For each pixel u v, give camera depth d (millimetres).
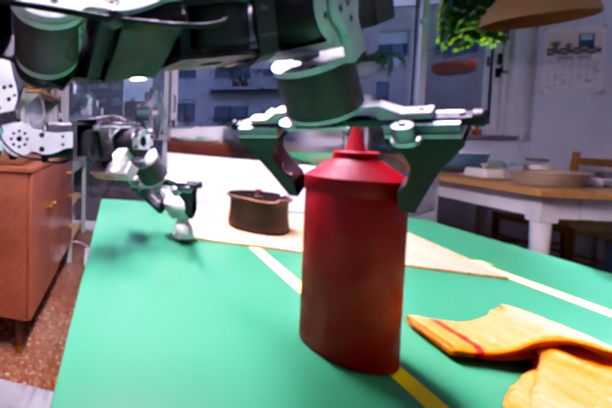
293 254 606
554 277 523
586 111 2190
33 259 1374
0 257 1378
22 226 1348
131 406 267
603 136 2172
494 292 470
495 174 1674
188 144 1408
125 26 223
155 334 362
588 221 1992
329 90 272
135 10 220
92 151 577
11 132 553
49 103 3104
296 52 265
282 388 288
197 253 604
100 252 602
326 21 245
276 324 384
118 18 210
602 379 270
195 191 615
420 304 434
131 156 594
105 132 577
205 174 1337
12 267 1365
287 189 366
